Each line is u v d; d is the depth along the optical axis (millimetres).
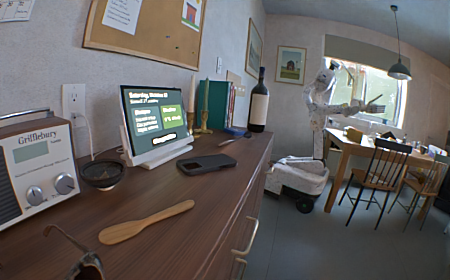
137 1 419
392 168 1889
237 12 1290
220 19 1029
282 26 2437
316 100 1359
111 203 241
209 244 198
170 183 337
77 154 373
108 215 212
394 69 1227
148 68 578
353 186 2059
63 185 183
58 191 175
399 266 634
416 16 868
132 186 303
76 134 364
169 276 143
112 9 351
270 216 1462
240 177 398
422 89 1667
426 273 367
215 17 959
